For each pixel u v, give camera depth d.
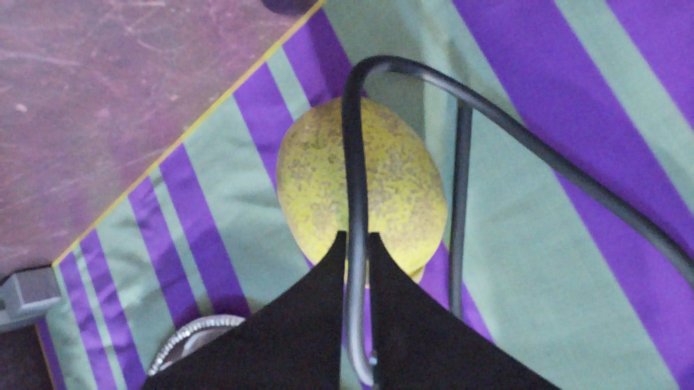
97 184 0.343
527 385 0.072
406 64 0.190
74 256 0.429
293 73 0.271
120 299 0.390
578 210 0.192
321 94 0.261
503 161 0.208
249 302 0.304
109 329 0.403
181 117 0.308
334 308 0.096
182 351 0.331
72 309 0.438
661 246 0.171
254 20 0.249
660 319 0.178
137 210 0.368
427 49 0.224
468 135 0.210
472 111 0.210
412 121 0.231
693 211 0.170
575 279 0.194
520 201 0.205
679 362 0.176
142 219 0.365
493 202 0.211
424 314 0.094
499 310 0.213
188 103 0.296
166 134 0.320
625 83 0.180
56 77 0.222
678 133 0.171
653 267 0.178
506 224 0.209
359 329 0.150
